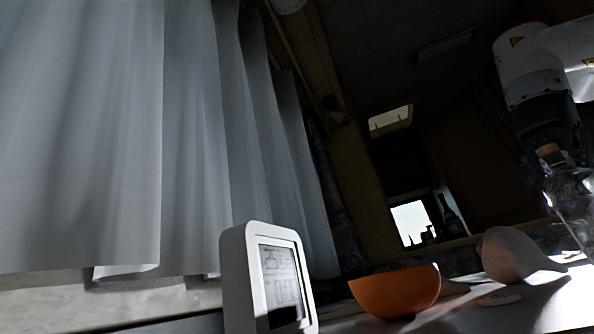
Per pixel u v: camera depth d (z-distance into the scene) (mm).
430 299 191
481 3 1483
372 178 1330
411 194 2927
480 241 289
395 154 2991
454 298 252
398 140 2757
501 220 1949
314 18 883
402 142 2816
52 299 193
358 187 1336
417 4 1408
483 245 273
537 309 134
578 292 153
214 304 355
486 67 1989
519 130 428
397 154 2983
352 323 239
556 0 1368
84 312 209
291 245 217
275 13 817
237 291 156
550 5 1368
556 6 1356
